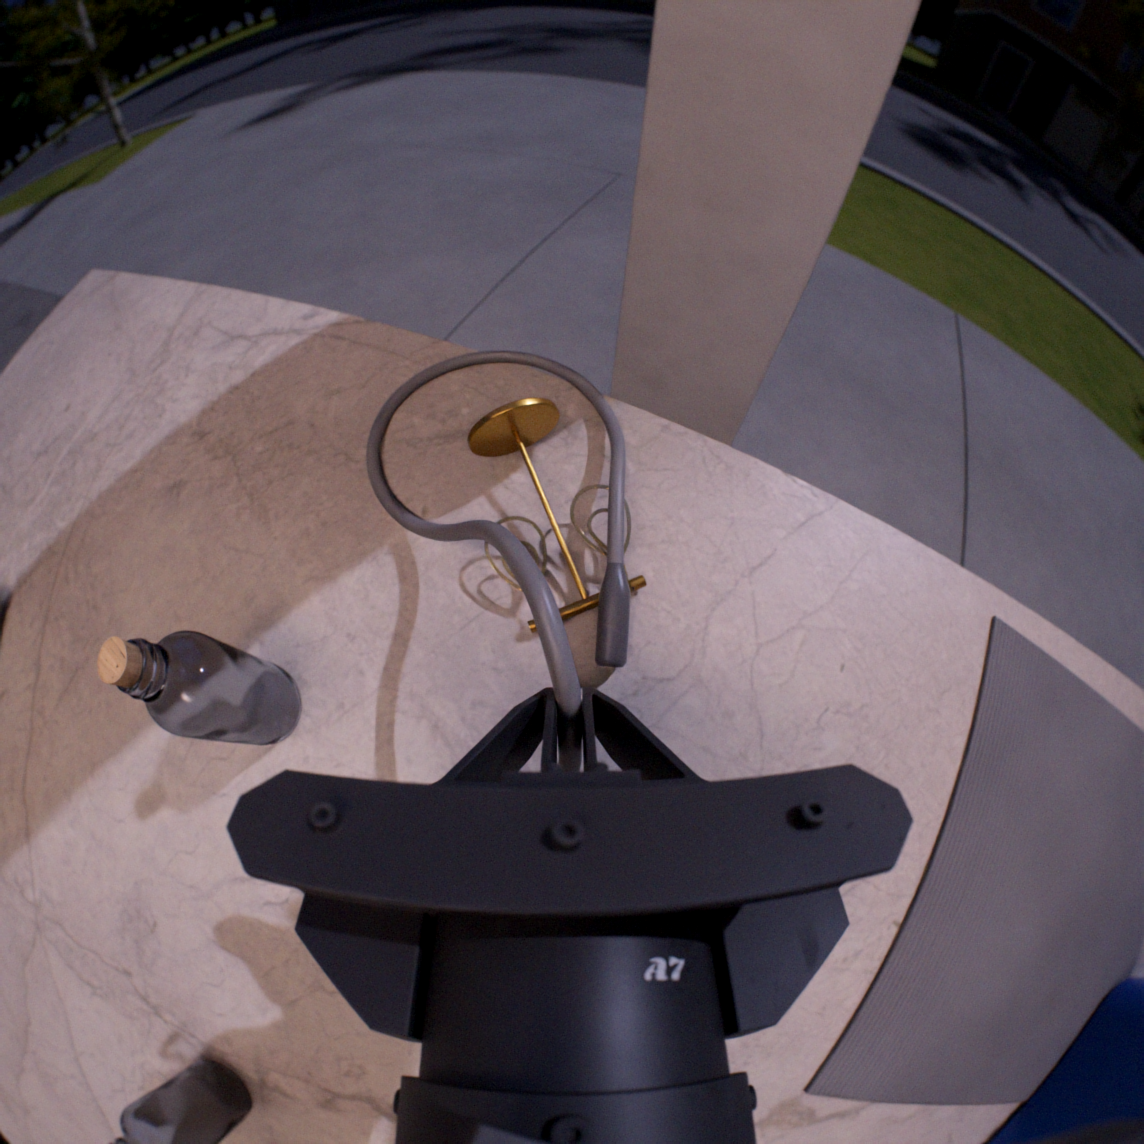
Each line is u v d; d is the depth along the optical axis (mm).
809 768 197
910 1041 136
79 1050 95
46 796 162
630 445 255
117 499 236
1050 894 160
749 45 161
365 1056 138
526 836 65
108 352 293
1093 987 126
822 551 236
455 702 204
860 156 194
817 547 237
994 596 230
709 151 236
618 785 76
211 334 291
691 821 66
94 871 152
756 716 205
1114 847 164
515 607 221
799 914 77
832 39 137
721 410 449
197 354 283
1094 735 194
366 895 54
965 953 153
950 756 197
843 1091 128
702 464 252
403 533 232
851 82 155
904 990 149
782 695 209
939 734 201
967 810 183
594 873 60
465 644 214
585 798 70
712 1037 55
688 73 192
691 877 59
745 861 60
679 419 488
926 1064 129
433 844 63
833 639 219
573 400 265
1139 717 199
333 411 260
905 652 217
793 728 203
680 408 473
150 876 158
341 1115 121
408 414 259
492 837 64
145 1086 100
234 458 248
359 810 66
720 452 256
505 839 64
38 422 265
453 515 237
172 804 175
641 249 330
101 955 132
